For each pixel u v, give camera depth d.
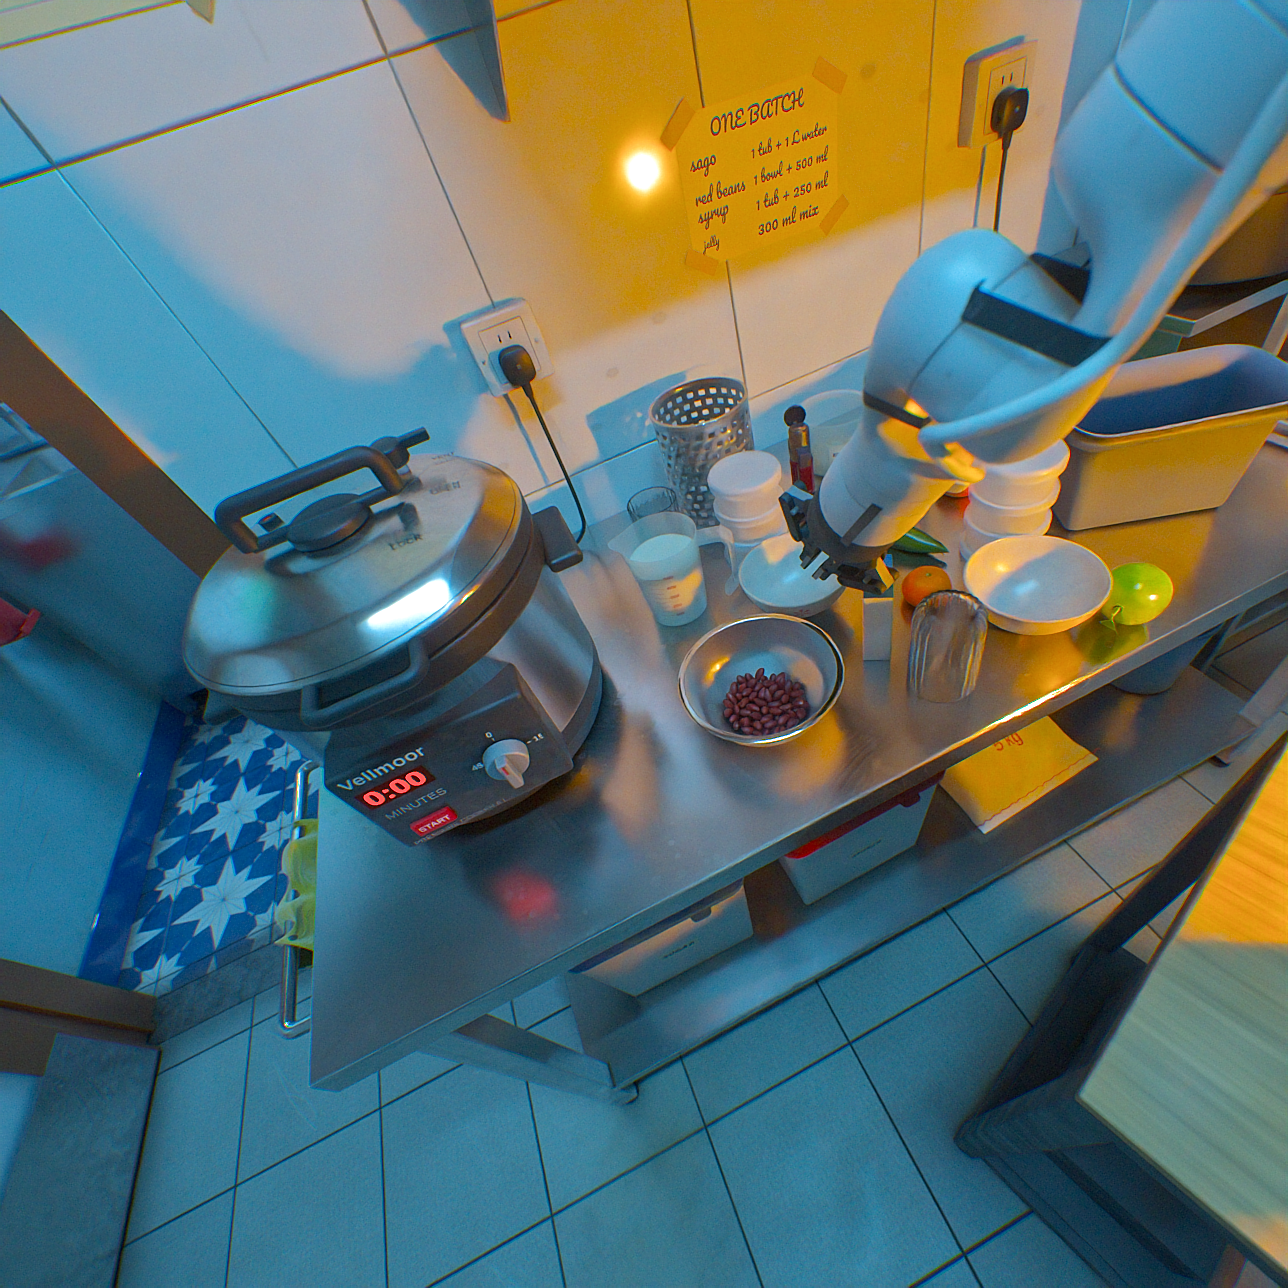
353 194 0.594
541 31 0.572
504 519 0.493
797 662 0.631
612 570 0.844
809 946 1.060
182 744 2.084
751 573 0.713
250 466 0.709
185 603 1.901
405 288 0.658
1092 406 0.672
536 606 0.527
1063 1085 0.462
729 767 0.591
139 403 0.632
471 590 0.449
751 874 1.168
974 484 0.757
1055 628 0.556
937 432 0.277
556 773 0.561
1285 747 0.516
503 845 0.590
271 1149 1.191
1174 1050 0.404
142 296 0.582
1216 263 0.708
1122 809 1.254
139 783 1.856
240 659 0.428
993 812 1.119
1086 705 1.244
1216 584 0.604
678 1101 1.094
